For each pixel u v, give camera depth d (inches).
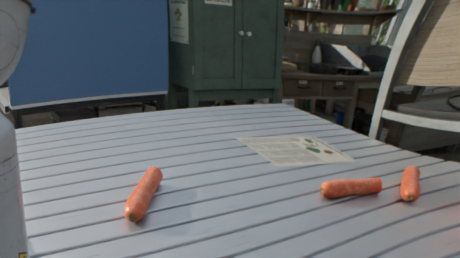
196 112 50.53
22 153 39.51
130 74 85.77
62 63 80.95
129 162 35.80
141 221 26.56
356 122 124.75
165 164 34.85
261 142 39.53
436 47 36.73
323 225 24.75
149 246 23.97
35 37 76.91
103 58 82.57
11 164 15.56
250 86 90.70
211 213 26.93
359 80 101.52
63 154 38.43
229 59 86.17
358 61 105.63
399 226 23.67
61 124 47.24
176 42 88.94
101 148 39.29
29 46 77.51
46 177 33.73
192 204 28.20
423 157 35.54
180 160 35.54
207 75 86.78
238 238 24.02
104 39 80.58
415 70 38.58
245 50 85.68
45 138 42.90
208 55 84.44
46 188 32.15
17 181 16.25
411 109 39.71
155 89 88.92
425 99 116.88
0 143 14.76
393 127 125.41
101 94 86.36
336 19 116.94
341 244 22.93
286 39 115.87
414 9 37.02
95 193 30.55
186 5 80.10
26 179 33.73
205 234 24.69
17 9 12.65
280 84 92.68
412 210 25.54
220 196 29.18
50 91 83.20
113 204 28.85
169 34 90.82
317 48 116.40
